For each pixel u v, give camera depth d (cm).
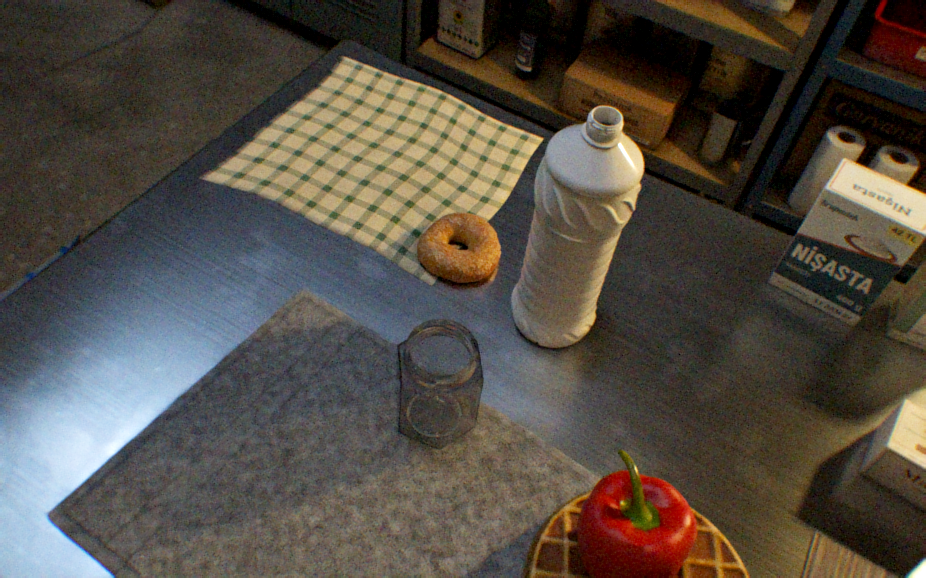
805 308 84.7
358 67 103.3
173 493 65.1
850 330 83.4
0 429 67.8
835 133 189.3
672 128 220.4
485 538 65.1
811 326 83.3
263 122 95.0
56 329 74.3
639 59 218.6
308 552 63.1
